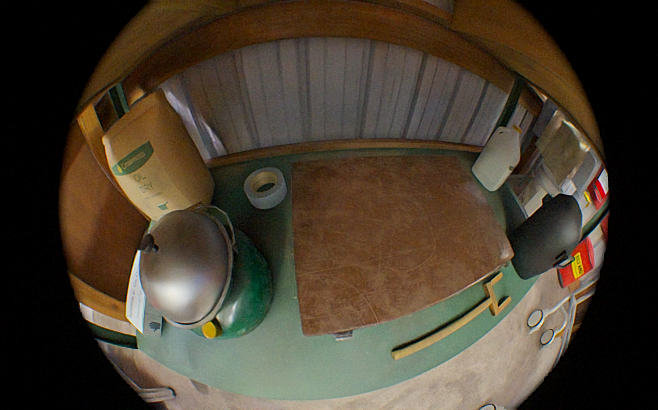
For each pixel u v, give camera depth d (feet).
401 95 1.946
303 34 1.116
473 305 0.929
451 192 1.050
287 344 0.833
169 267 0.450
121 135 0.502
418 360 0.737
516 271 1.018
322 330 0.580
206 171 1.323
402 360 0.754
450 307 0.955
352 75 1.683
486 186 1.702
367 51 1.469
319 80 1.691
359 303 0.655
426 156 1.277
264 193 1.356
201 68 1.141
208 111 1.630
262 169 1.527
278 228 1.350
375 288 0.695
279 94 1.744
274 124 2.070
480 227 0.879
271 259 1.192
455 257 0.768
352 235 0.852
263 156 2.315
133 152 0.611
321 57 1.452
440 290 0.669
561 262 0.422
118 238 1.114
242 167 1.779
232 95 1.580
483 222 0.902
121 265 1.052
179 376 0.643
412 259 0.774
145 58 0.501
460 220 0.912
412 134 2.525
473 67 1.346
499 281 1.009
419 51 1.428
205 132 1.906
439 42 1.155
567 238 0.407
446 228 0.878
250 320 0.733
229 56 1.171
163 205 1.079
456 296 1.002
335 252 0.796
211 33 0.788
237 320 0.677
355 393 0.614
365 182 1.067
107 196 0.925
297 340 0.857
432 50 1.270
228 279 0.635
